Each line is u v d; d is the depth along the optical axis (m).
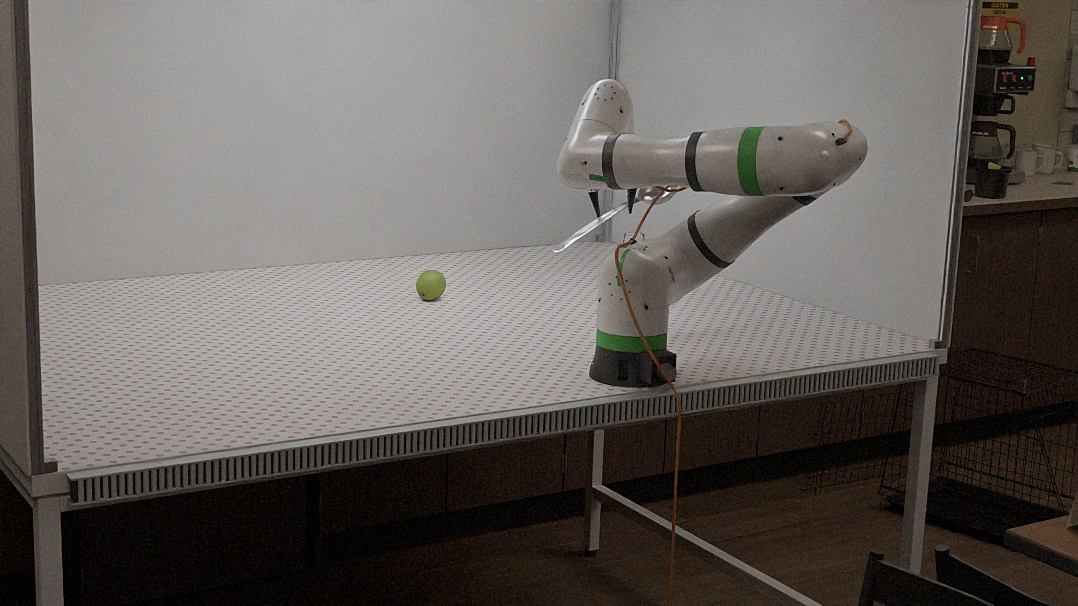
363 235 4.041
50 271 3.644
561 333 3.364
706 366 3.141
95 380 2.894
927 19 3.332
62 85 3.572
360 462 2.637
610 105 3.018
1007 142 6.436
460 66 4.087
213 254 3.841
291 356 3.105
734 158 2.803
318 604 4.196
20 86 2.259
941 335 3.346
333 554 4.514
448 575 4.417
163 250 3.774
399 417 2.737
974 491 5.202
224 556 4.246
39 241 3.617
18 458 2.420
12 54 2.244
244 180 3.844
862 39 3.503
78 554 4.048
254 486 4.251
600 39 4.292
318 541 4.411
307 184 3.932
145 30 3.644
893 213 3.466
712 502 5.073
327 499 4.377
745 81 3.861
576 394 2.914
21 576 4.147
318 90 3.896
